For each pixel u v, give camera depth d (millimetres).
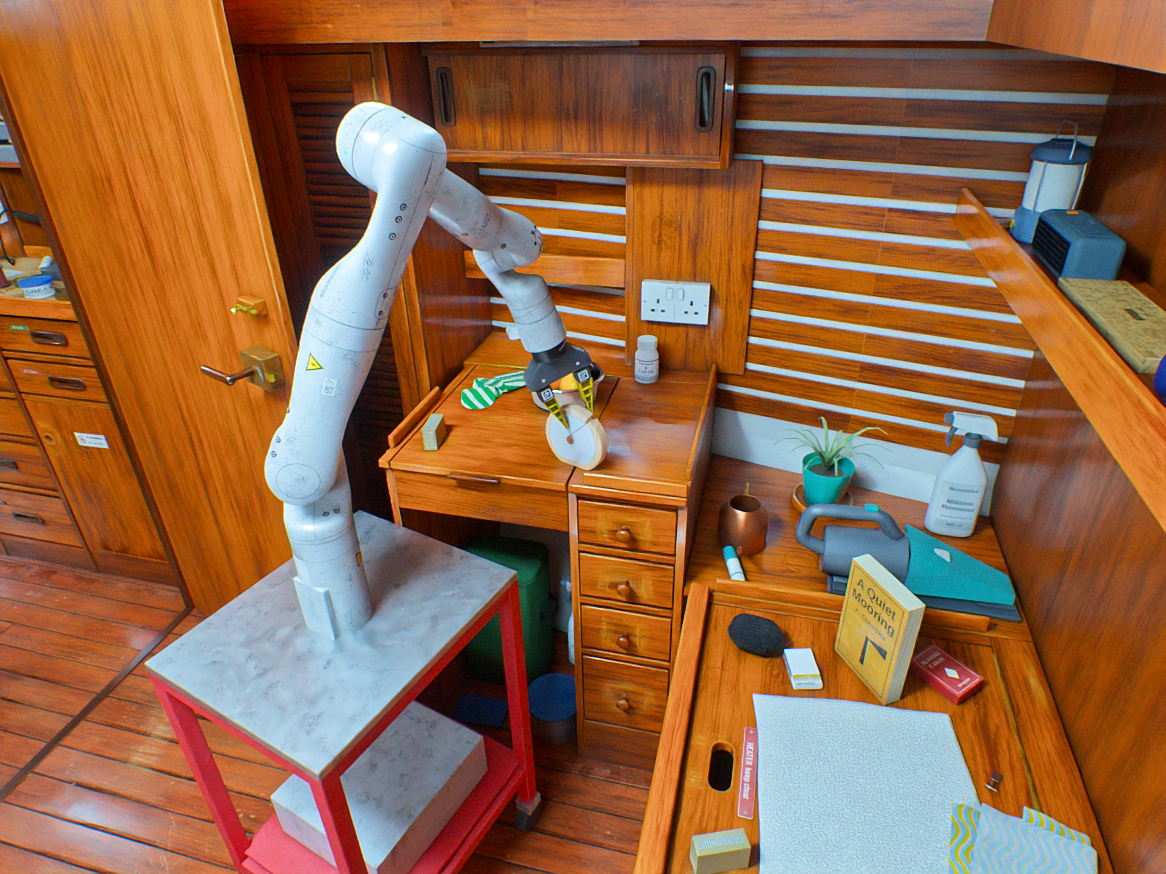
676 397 1589
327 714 974
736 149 1472
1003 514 1467
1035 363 1381
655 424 1487
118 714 1811
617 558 1380
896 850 932
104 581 2246
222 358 1349
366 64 1309
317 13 1134
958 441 1532
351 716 970
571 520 1360
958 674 1156
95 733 1763
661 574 1367
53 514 2196
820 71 1343
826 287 1514
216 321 1303
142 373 1620
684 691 1137
